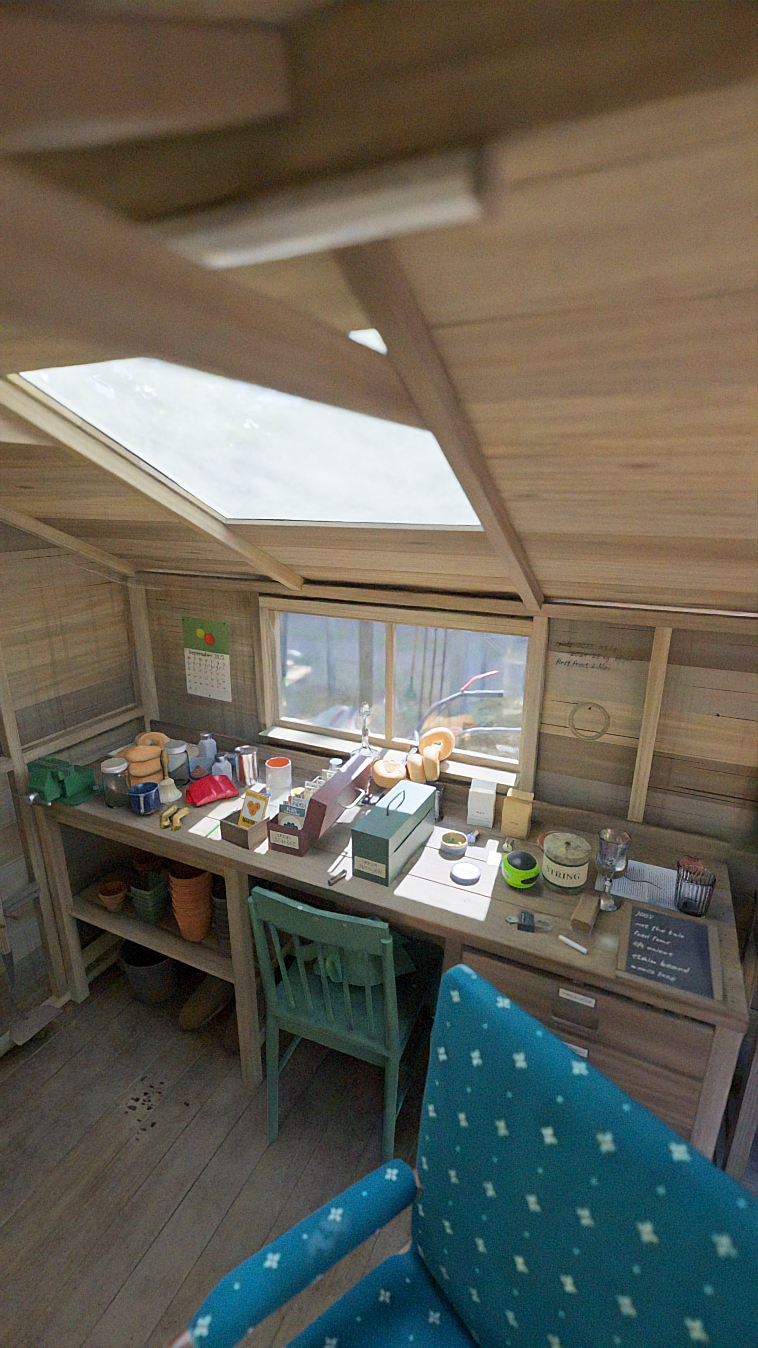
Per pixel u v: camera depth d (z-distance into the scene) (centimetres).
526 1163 85.0
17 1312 134.5
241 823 167.8
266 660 206.0
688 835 157.0
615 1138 75.6
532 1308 86.0
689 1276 68.0
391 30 38.2
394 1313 102.7
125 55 30.2
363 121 40.3
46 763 182.1
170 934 194.4
